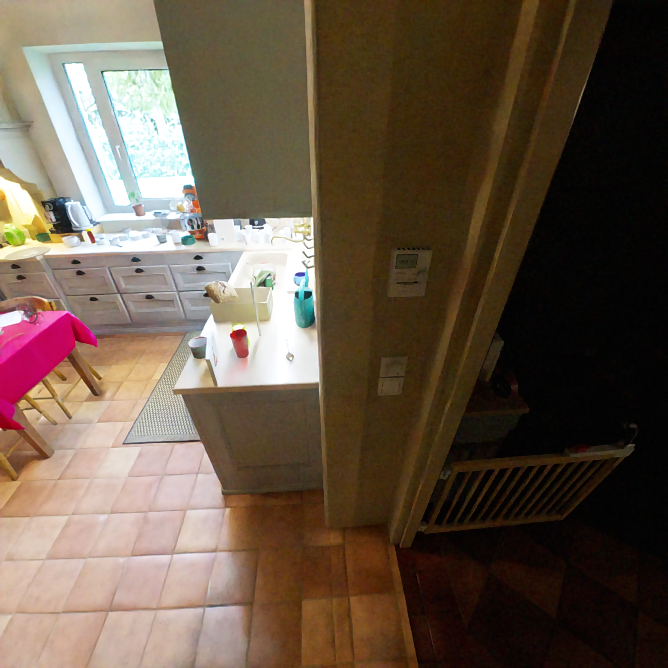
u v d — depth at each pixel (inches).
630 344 91.44
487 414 47.41
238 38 26.66
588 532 62.33
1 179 108.01
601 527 63.08
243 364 53.99
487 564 58.05
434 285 31.06
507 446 79.99
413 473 44.84
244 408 53.80
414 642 48.95
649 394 84.20
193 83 28.30
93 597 53.32
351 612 52.41
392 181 25.01
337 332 33.69
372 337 34.44
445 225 27.48
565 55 17.10
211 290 63.26
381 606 52.98
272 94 29.28
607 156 63.47
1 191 109.55
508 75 19.21
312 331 62.55
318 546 60.98
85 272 106.51
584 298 85.81
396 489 54.49
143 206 123.05
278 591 54.77
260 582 55.88
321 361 36.08
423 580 56.10
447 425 37.30
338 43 19.70
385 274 29.96
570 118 19.03
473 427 49.81
